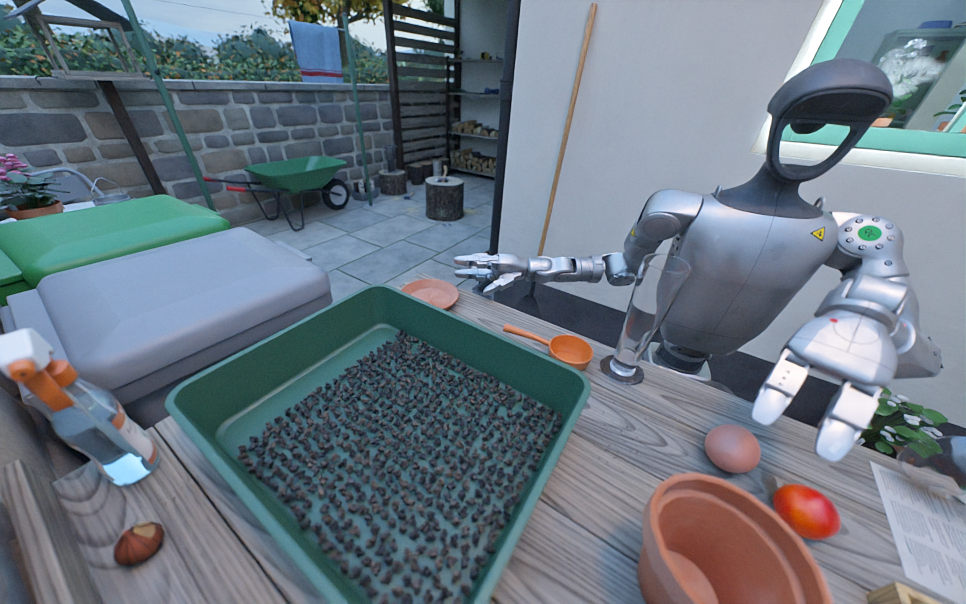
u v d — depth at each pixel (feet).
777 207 1.713
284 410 1.649
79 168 7.635
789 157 3.768
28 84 6.664
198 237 3.135
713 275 1.883
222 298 2.288
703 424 1.688
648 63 4.057
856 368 1.157
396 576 1.117
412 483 1.356
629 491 1.394
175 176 9.065
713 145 4.064
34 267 2.601
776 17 3.342
